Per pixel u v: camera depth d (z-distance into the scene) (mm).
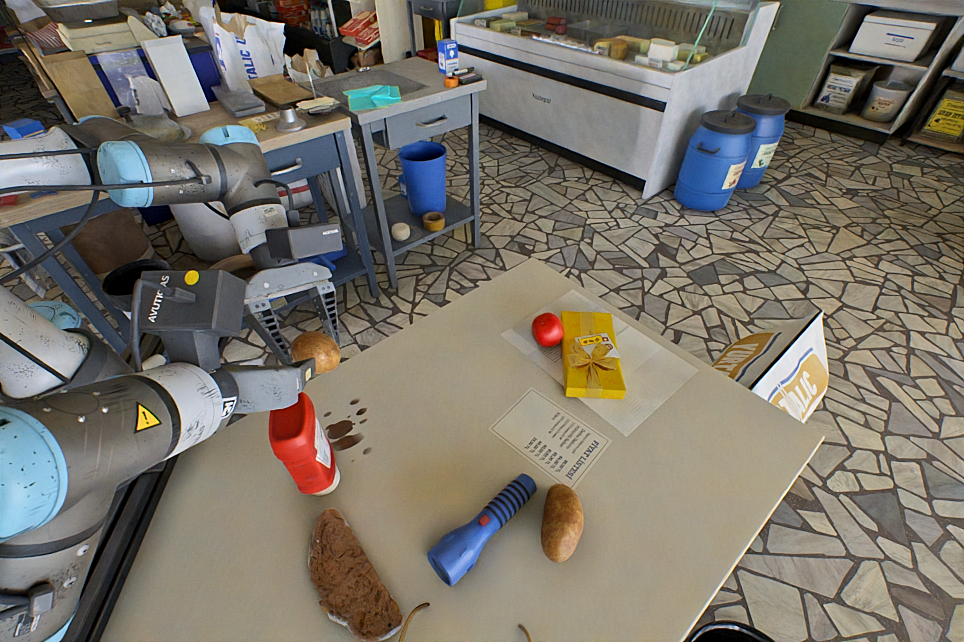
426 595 543
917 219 2546
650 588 545
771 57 3476
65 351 451
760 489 633
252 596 544
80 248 1696
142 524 593
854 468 1464
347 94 1707
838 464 1475
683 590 543
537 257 2327
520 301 929
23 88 4514
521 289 957
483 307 917
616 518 606
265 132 1451
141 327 327
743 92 2850
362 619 517
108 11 2064
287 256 474
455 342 847
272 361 1831
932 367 1765
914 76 3341
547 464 664
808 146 3277
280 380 371
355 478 653
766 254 2321
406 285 2174
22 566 228
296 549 583
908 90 3126
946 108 3069
